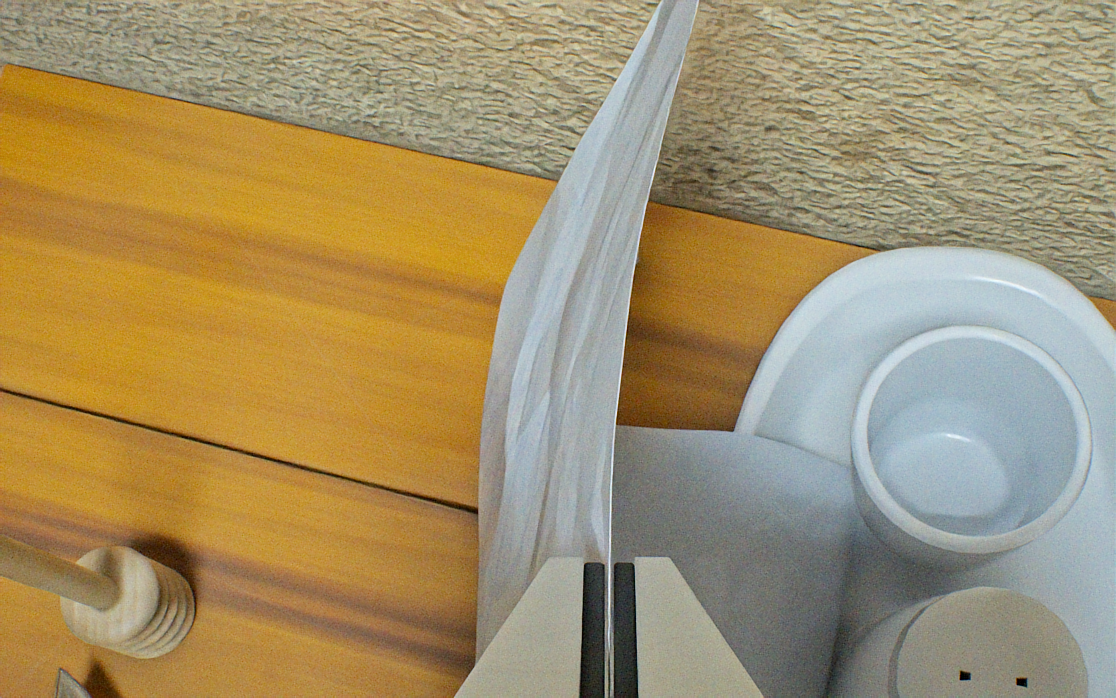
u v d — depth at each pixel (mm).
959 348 293
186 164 377
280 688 339
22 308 371
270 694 339
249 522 350
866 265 328
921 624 253
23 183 380
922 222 388
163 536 352
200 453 356
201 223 372
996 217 373
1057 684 248
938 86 321
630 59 274
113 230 374
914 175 364
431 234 365
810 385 335
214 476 354
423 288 361
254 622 344
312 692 338
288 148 375
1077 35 289
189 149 378
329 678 339
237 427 357
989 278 325
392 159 371
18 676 346
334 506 349
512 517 255
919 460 327
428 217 366
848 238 410
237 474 354
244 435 356
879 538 309
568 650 136
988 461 325
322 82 406
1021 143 335
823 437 336
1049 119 322
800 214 404
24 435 362
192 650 344
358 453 352
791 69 331
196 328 365
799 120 353
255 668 341
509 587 245
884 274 327
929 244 399
